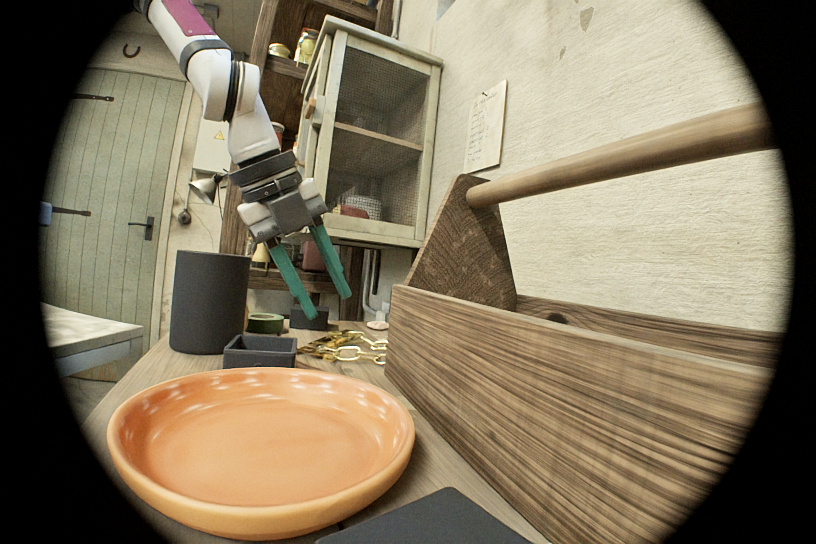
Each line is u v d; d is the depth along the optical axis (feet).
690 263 0.922
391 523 0.327
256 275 3.212
